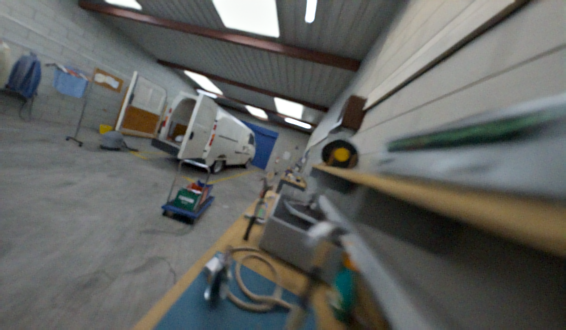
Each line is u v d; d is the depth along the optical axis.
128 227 1.476
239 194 3.500
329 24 1.843
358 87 1.791
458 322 0.296
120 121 2.960
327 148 1.031
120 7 3.160
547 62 0.309
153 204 1.970
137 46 4.695
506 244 0.274
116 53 4.298
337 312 0.444
